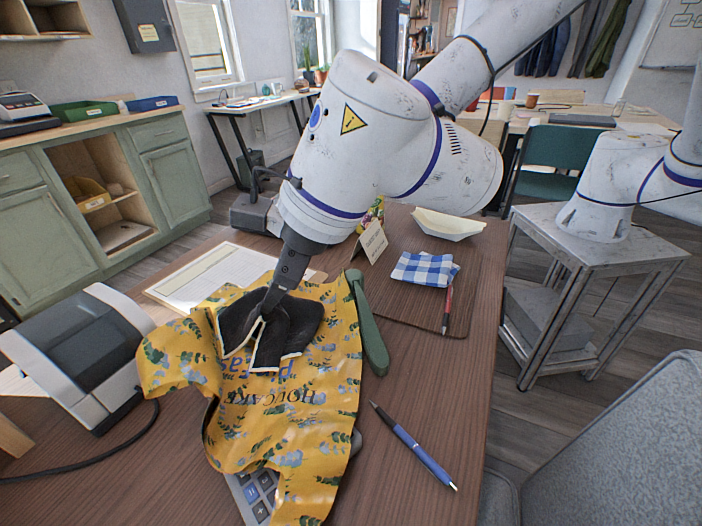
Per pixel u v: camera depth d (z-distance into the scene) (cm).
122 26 196.8
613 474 33.6
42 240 150.8
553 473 44.7
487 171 34.4
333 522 31.3
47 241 152.7
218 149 289.0
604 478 34.6
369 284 61.3
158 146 191.6
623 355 133.8
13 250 141.9
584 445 39.6
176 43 231.2
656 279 92.8
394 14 440.4
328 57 420.0
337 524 31.1
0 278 139.5
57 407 42.3
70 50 177.6
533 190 170.3
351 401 39.6
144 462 36.4
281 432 34.0
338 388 40.8
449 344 49.1
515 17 41.1
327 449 31.3
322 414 37.3
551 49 322.7
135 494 33.7
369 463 35.6
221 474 35.1
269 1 301.7
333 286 58.0
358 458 36.1
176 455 36.9
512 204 241.2
